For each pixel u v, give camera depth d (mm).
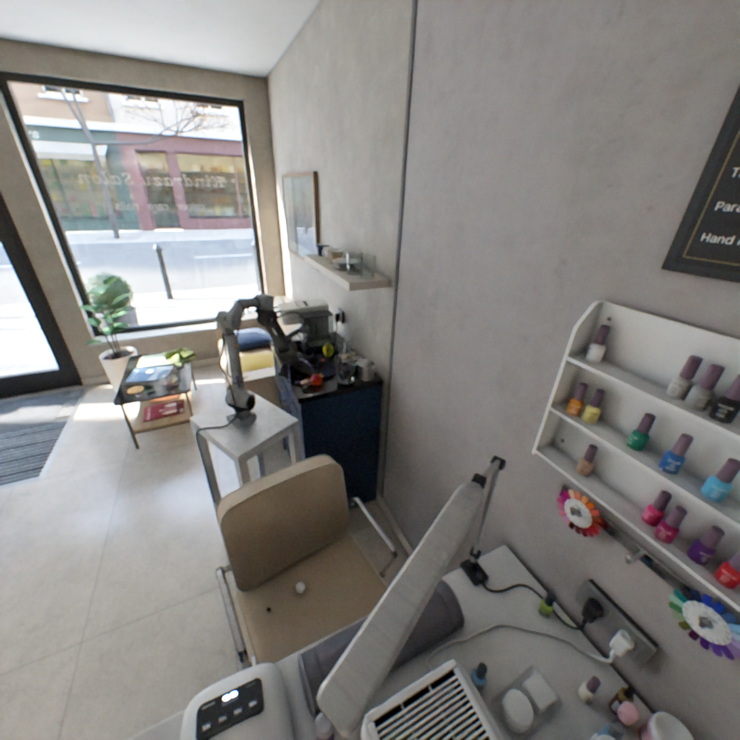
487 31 828
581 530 799
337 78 1619
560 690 766
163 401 2751
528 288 850
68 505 2044
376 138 1390
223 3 1678
